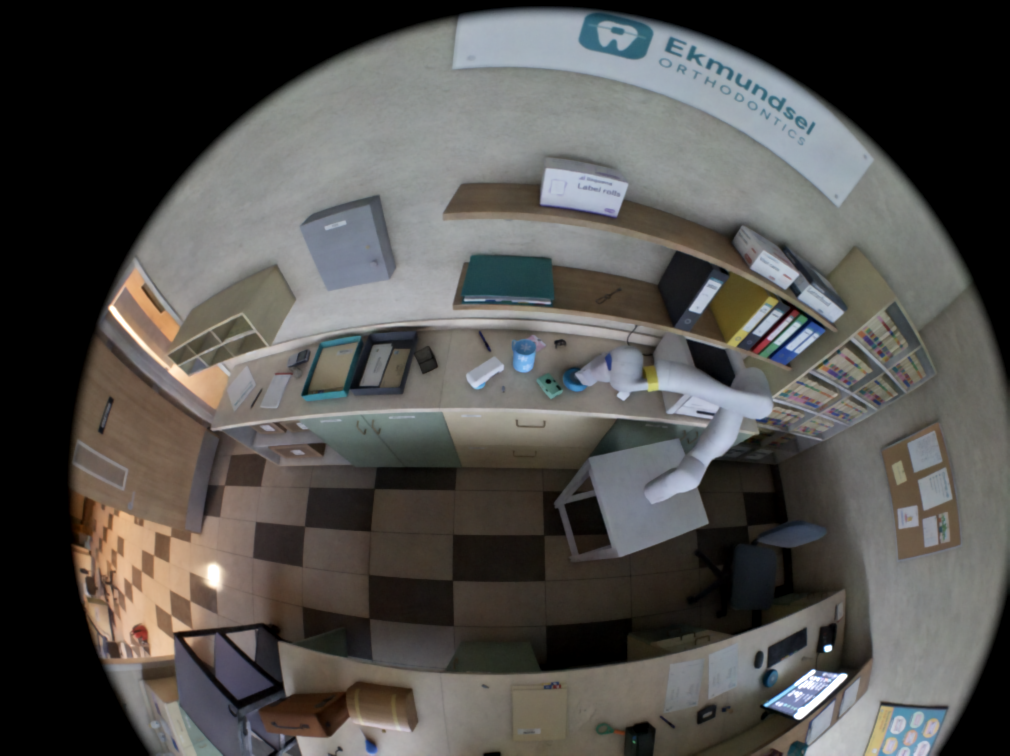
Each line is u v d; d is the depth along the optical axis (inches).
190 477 54.12
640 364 23.52
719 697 45.31
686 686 45.52
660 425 55.65
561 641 72.41
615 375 24.06
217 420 39.54
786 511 88.41
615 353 23.65
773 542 58.13
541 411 49.78
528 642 67.70
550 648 71.55
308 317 40.52
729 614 79.79
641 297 39.73
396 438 57.90
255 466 71.03
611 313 37.47
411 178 21.39
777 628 50.83
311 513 71.26
